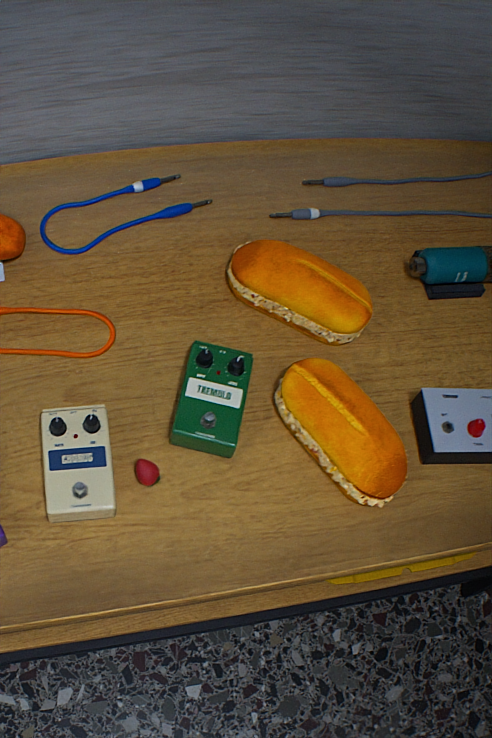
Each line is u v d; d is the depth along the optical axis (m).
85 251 0.860
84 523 0.764
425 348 0.829
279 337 0.829
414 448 0.791
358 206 0.891
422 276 0.841
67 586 0.745
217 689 1.558
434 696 1.550
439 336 0.834
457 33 0.757
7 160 0.918
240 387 0.770
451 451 0.746
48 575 0.748
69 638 1.289
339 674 1.566
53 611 0.736
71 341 0.825
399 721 1.535
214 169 0.904
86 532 0.761
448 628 1.595
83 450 0.748
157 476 0.759
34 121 0.858
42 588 0.744
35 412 0.800
